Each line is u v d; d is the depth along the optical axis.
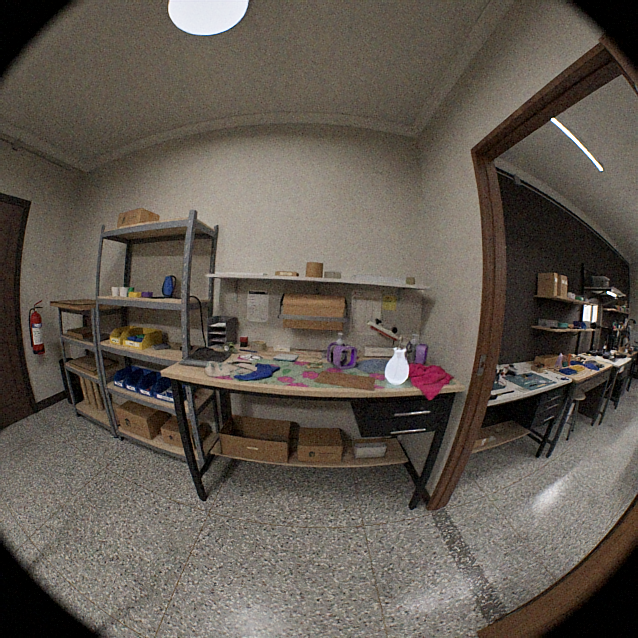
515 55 0.248
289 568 0.563
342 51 0.707
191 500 0.876
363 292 1.469
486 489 0.938
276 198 1.412
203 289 1.440
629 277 1.606
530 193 1.446
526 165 1.262
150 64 0.526
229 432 1.334
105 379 1.104
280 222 1.425
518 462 1.080
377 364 1.182
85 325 1.405
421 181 1.425
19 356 0.698
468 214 0.925
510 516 0.626
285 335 1.476
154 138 1.288
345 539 0.764
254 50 0.672
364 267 1.459
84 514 0.367
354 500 1.067
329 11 0.420
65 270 1.340
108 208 1.355
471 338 0.916
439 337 1.224
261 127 1.363
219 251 1.426
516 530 0.502
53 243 1.107
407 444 1.430
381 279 1.246
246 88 0.998
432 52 0.581
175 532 0.605
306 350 1.431
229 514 0.855
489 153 0.724
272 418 1.515
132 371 1.384
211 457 1.119
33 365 0.868
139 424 1.168
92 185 1.318
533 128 0.436
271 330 1.471
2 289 0.505
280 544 0.710
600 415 1.064
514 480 0.913
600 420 0.943
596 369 0.965
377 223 1.441
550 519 0.422
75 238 1.352
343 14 0.436
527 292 1.509
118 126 0.958
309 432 1.345
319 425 1.527
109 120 0.835
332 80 0.961
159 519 0.644
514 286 1.501
